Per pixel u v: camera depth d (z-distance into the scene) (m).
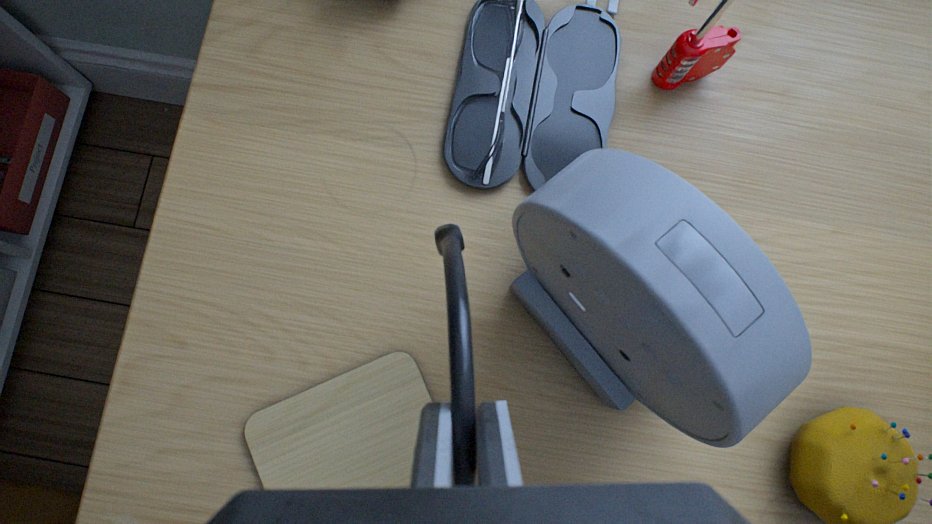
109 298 1.079
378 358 0.357
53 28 0.955
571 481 0.349
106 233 1.101
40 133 1.011
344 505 0.106
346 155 0.379
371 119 0.385
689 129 0.394
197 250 0.364
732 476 0.354
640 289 0.221
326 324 0.359
